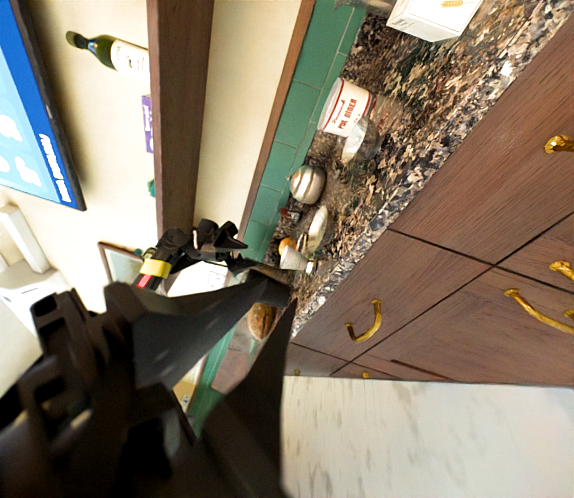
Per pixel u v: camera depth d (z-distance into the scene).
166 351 0.088
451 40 0.244
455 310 0.375
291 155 0.739
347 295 0.402
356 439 0.183
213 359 1.961
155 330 0.080
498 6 0.191
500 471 0.097
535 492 0.086
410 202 0.275
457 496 0.108
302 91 0.624
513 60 0.174
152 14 0.375
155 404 0.061
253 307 0.673
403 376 0.546
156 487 0.055
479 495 0.101
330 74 0.589
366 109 0.444
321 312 0.448
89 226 1.160
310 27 0.541
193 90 0.582
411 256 0.324
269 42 0.573
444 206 0.270
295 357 0.592
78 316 0.094
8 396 0.082
